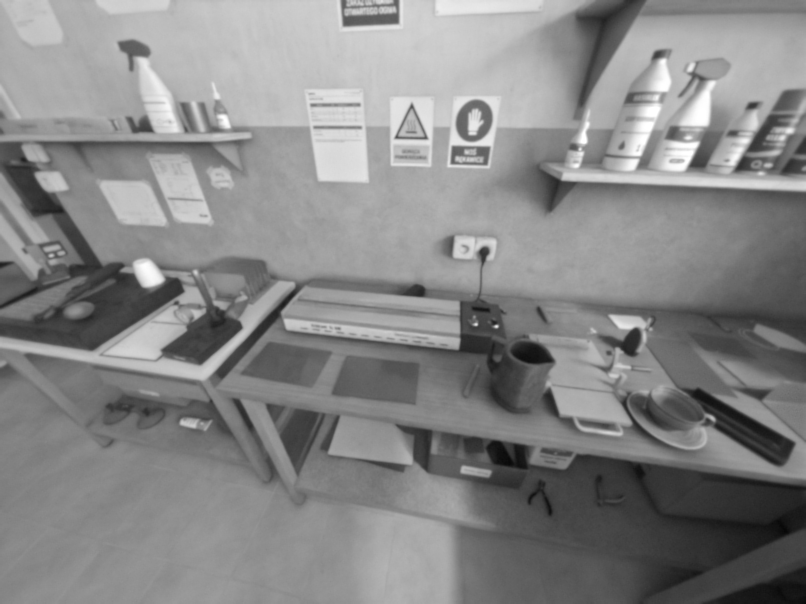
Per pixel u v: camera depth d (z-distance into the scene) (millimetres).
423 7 765
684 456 619
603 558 1111
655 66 642
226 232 1285
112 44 939
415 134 937
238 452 1278
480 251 1057
